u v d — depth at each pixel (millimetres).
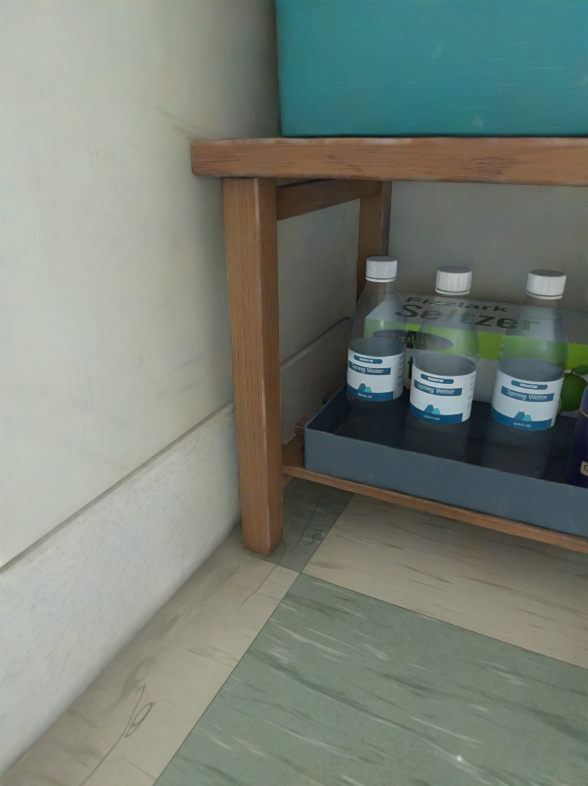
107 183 413
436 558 609
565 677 471
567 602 548
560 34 349
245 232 472
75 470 438
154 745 423
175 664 490
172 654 500
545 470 576
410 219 811
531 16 352
